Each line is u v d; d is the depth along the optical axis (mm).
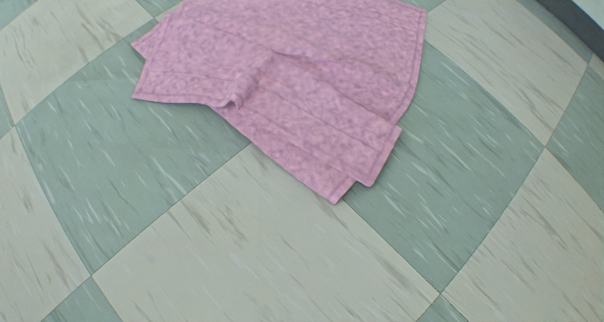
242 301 429
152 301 420
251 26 581
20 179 470
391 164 512
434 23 634
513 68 607
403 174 507
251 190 487
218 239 458
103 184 477
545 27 672
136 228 456
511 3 691
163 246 450
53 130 506
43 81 544
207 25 568
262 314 425
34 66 558
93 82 545
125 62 563
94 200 467
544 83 601
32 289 406
